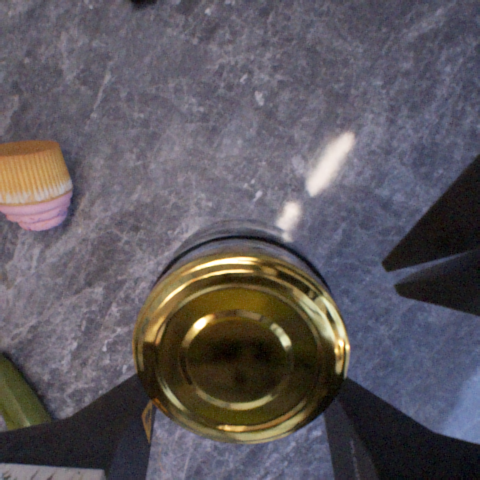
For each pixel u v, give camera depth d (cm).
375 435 8.8
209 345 10.0
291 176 27.2
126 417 10.1
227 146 28.0
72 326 33.2
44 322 33.8
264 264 9.0
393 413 9.7
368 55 25.1
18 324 34.5
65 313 33.2
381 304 26.9
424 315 26.3
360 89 25.4
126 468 9.6
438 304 6.9
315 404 10.0
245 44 26.8
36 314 33.9
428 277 6.8
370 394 10.7
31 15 30.4
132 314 31.6
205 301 9.6
